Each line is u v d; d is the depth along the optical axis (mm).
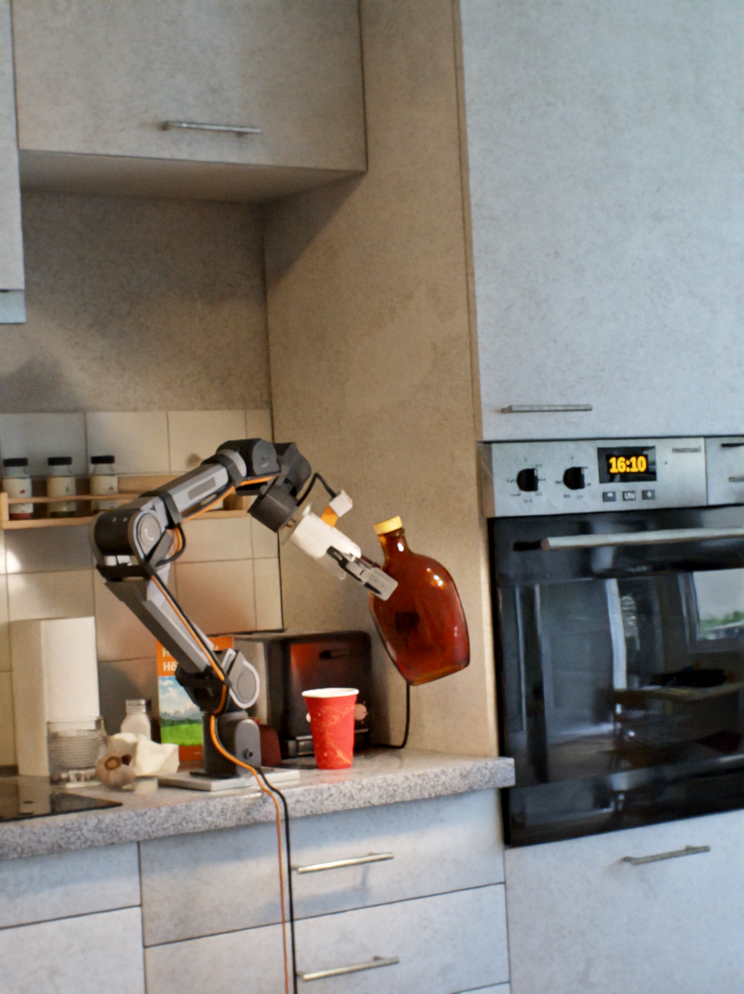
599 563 3174
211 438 3481
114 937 2702
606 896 3180
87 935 2680
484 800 3054
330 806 2855
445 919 3006
